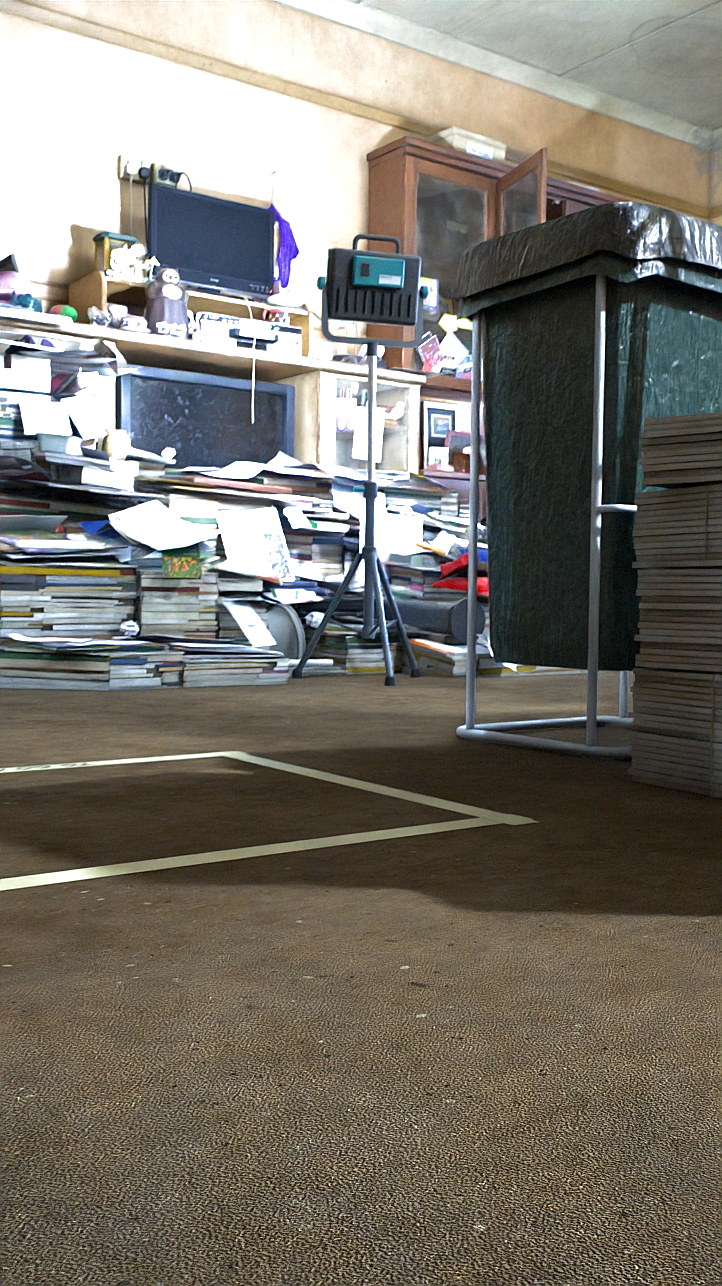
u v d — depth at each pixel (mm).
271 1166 499
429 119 5581
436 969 766
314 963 775
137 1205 466
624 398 1773
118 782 1498
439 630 3694
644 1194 480
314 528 4075
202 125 4916
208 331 4458
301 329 4847
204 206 4630
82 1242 439
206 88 4920
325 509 4128
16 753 1750
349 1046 633
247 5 5013
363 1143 521
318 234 5258
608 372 1776
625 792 1476
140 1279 416
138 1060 610
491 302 1910
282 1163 502
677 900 950
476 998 712
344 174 5323
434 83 5590
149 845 1128
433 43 5544
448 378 5336
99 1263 425
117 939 822
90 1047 627
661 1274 423
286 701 2658
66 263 4610
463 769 1652
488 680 3416
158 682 2959
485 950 808
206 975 747
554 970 767
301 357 4586
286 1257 431
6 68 4449
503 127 5841
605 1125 543
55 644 2896
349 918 883
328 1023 667
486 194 5426
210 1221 455
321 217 5263
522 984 738
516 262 1852
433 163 5240
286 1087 579
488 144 5463
